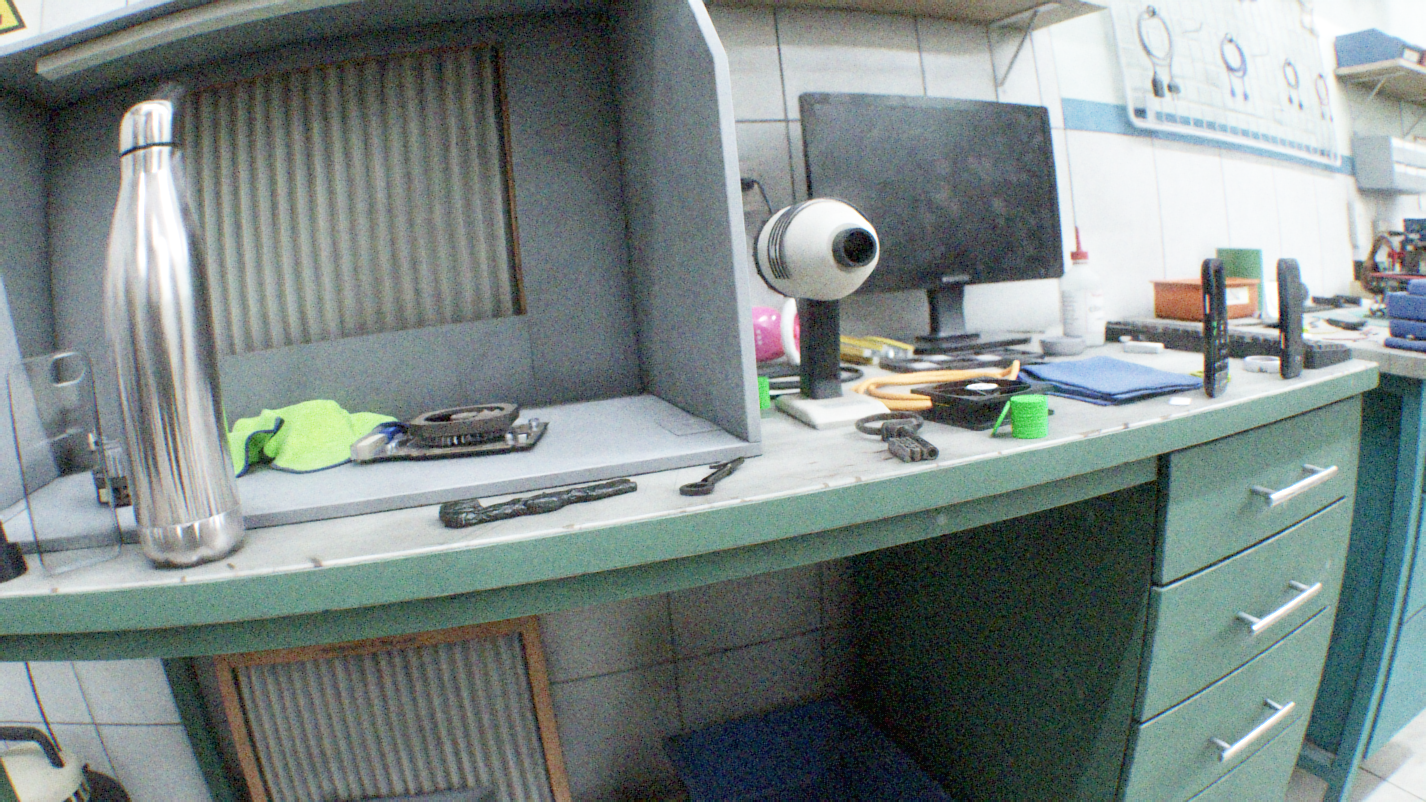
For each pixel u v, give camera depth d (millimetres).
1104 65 1394
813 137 1111
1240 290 1323
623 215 951
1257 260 1396
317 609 481
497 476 614
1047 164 1246
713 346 702
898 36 1273
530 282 935
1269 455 716
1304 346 811
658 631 1303
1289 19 1573
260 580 469
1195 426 654
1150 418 642
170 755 1111
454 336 920
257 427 729
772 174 1249
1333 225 1689
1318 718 1023
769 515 551
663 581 566
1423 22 1811
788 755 1295
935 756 1139
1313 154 1635
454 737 1192
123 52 616
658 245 827
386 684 1169
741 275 631
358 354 894
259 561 486
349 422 785
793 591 1355
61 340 786
